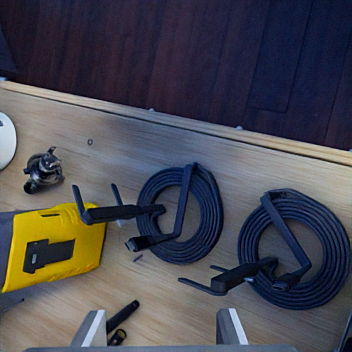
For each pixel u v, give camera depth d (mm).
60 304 537
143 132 473
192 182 431
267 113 1335
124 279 486
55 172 533
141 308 474
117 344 477
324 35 1248
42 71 1848
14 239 387
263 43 1342
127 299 484
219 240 426
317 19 1258
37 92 559
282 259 393
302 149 384
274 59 1324
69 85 1767
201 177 430
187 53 1482
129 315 475
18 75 1927
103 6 1675
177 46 1503
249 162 410
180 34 1497
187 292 444
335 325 369
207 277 432
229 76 1401
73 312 526
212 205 420
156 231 453
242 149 413
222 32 1414
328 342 372
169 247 445
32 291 564
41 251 410
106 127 500
